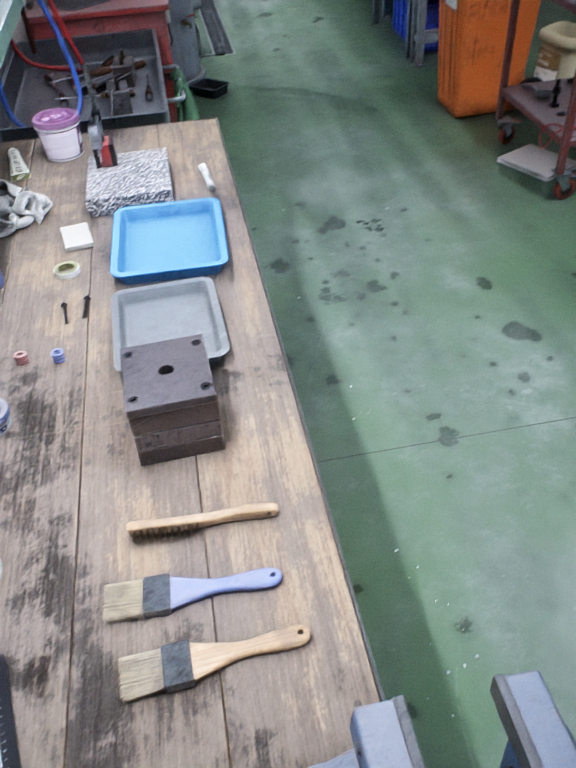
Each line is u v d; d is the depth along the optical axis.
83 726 0.808
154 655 0.853
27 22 2.734
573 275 2.932
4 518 1.038
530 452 2.220
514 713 0.621
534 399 2.397
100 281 1.500
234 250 1.568
